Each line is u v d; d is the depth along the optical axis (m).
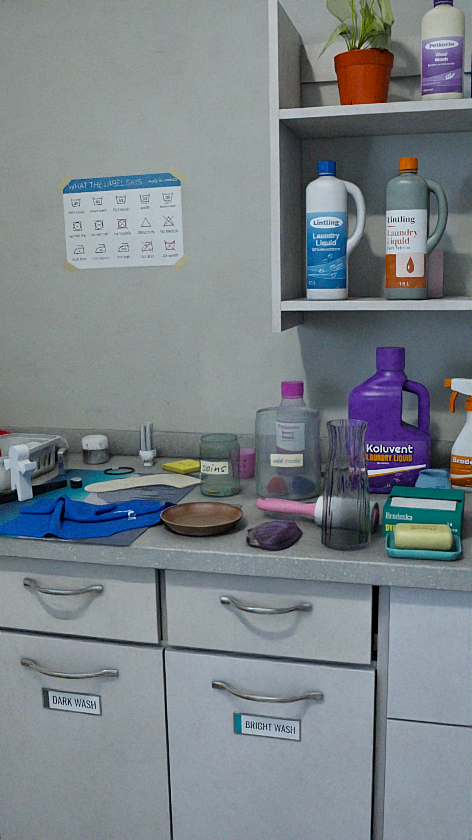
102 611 1.396
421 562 1.231
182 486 1.673
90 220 1.923
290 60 1.613
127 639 1.394
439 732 1.284
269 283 1.847
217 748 1.392
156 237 1.890
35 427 2.056
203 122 1.814
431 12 1.433
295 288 1.735
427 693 1.277
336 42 1.698
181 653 1.373
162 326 1.930
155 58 1.813
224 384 1.919
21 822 1.533
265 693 1.348
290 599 1.304
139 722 1.421
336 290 1.574
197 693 1.380
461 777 1.290
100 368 1.991
